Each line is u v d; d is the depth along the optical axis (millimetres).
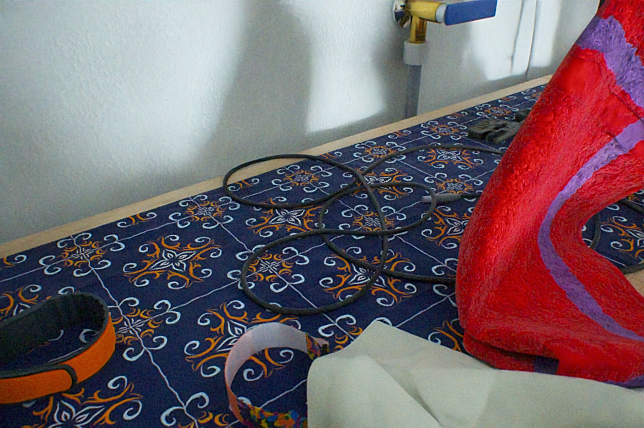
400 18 666
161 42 500
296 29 586
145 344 333
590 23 284
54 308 335
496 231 314
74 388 304
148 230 452
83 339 337
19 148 461
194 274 398
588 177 372
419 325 348
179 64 519
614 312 348
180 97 534
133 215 474
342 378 202
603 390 215
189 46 518
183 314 359
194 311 362
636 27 286
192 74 532
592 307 346
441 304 367
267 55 577
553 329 311
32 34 432
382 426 186
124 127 511
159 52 502
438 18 626
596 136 343
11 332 315
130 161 529
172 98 529
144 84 506
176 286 386
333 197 493
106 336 315
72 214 514
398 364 287
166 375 313
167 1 488
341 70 650
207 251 425
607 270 380
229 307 365
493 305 337
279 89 605
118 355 325
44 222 500
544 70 939
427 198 482
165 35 499
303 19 587
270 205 481
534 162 304
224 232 448
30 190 480
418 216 470
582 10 937
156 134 534
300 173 547
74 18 446
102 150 507
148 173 546
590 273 372
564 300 350
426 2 636
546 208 373
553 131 299
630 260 411
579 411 215
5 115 444
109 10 461
